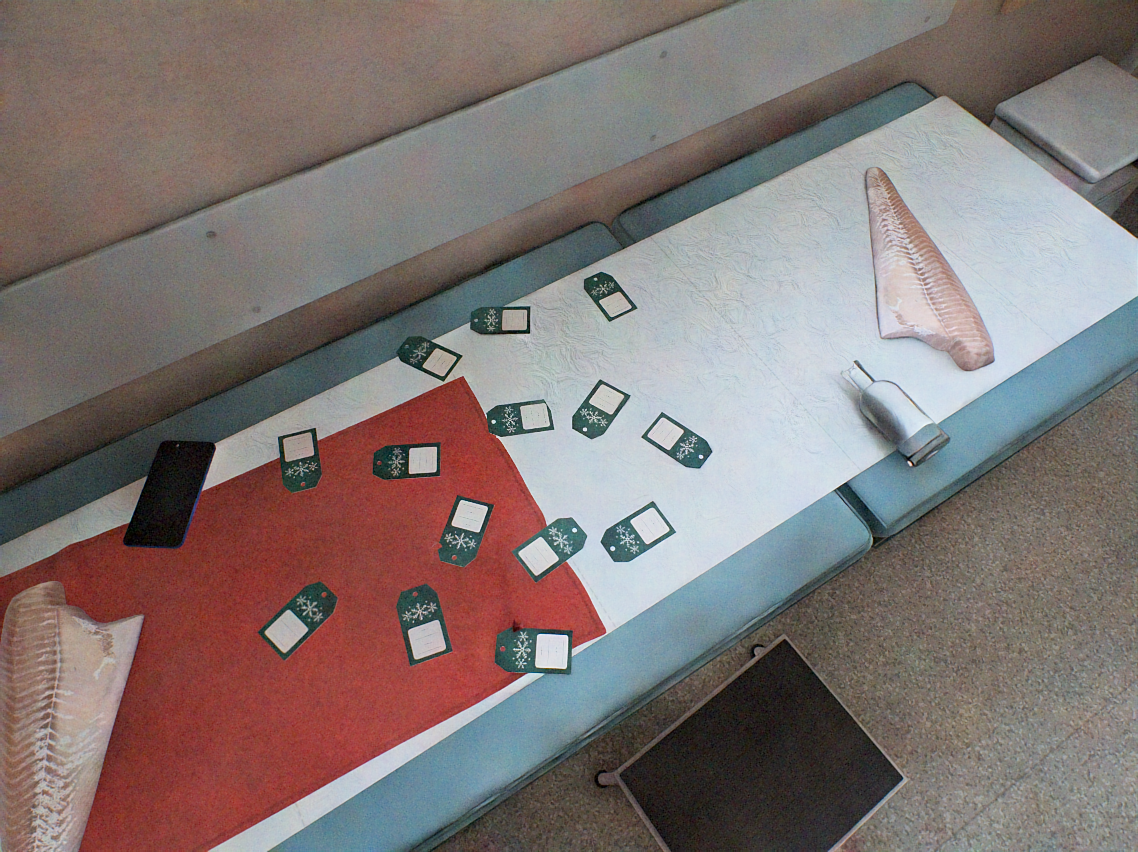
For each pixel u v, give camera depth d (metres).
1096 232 1.152
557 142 1.024
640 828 1.357
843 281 1.103
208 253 0.855
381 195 0.927
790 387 1.009
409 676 0.817
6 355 0.814
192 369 0.996
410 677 0.816
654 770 1.197
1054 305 1.082
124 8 0.634
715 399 0.999
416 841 0.742
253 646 0.832
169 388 0.999
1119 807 1.377
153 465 0.937
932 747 1.427
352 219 0.932
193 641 0.835
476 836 1.349
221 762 0.773
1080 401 1.017
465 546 0.891
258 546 0.891
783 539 0.901
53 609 0.828
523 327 1.057
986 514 1.669
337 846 0.737
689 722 1.234
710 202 1.186
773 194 1.193
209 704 0.801
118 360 0.902
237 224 0.846
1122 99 1.576
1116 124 1.536
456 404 0.991
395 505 0.918
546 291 1.091
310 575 0.873
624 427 0.977
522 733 0.790
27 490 0.929
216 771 0.769
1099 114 1.552
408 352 1.035
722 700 1.251
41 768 0.751
